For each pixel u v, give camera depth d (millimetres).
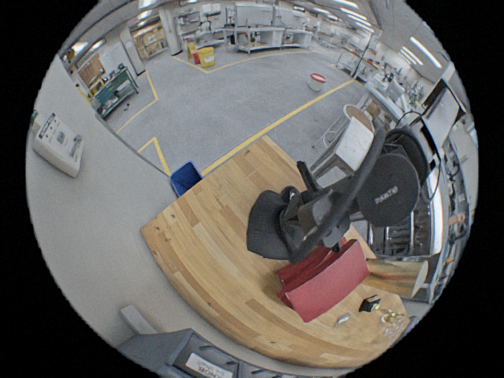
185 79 2183
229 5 2445
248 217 298
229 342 120
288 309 190
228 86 1959
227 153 1401
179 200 309
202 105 1747
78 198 92
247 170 347
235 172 344
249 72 2205
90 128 186
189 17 2226
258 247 252
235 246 269
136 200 337
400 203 53
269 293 216
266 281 231
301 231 267
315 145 1411
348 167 379
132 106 1940
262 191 324
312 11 3815
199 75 2218
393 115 645
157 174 680
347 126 485
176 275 224
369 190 76
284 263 251
